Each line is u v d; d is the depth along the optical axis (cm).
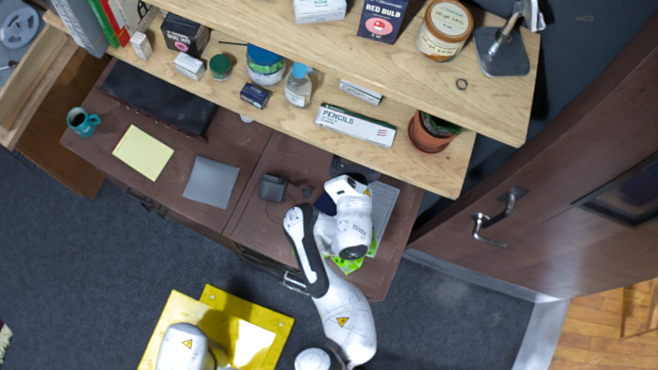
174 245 207.3
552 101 94.3
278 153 151.1
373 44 77.9
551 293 163.2
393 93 74.1
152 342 113.3
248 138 153.5
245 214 140.0
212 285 197.9
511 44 78.2
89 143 150.0
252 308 191.8
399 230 138.0
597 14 69.4
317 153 151.4
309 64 77.9
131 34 114.3
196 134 149.0
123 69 161.0
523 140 69.0
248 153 150.8
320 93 111.1
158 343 113.4
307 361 72.3
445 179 100.2
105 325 182.3
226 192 143.2
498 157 124.9
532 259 136.0
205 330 116.8
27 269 192.3
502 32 72.0
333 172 116.9
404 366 177.1
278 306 193.8
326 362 72.0
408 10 81.9
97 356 172.8
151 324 185.2
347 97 110.7
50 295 186.7
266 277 201.2
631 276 113.3
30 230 204.0
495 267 160.3
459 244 153.3
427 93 73.3
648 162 67.0
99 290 191.7
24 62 142.1
